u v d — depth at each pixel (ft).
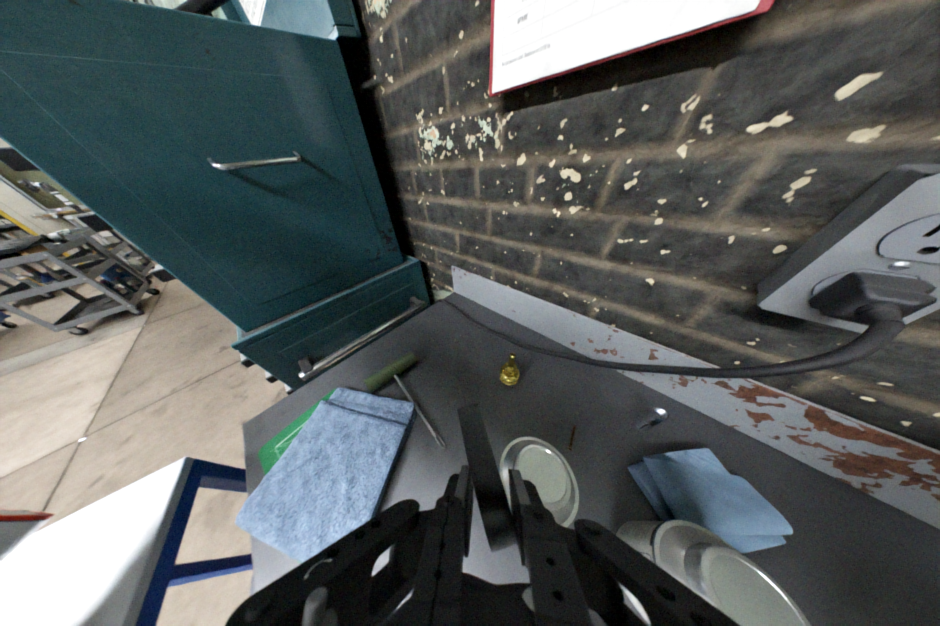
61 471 3.645
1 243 6.047
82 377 5.481
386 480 0.815
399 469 0.871
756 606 0.384
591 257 0.981
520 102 0.853
